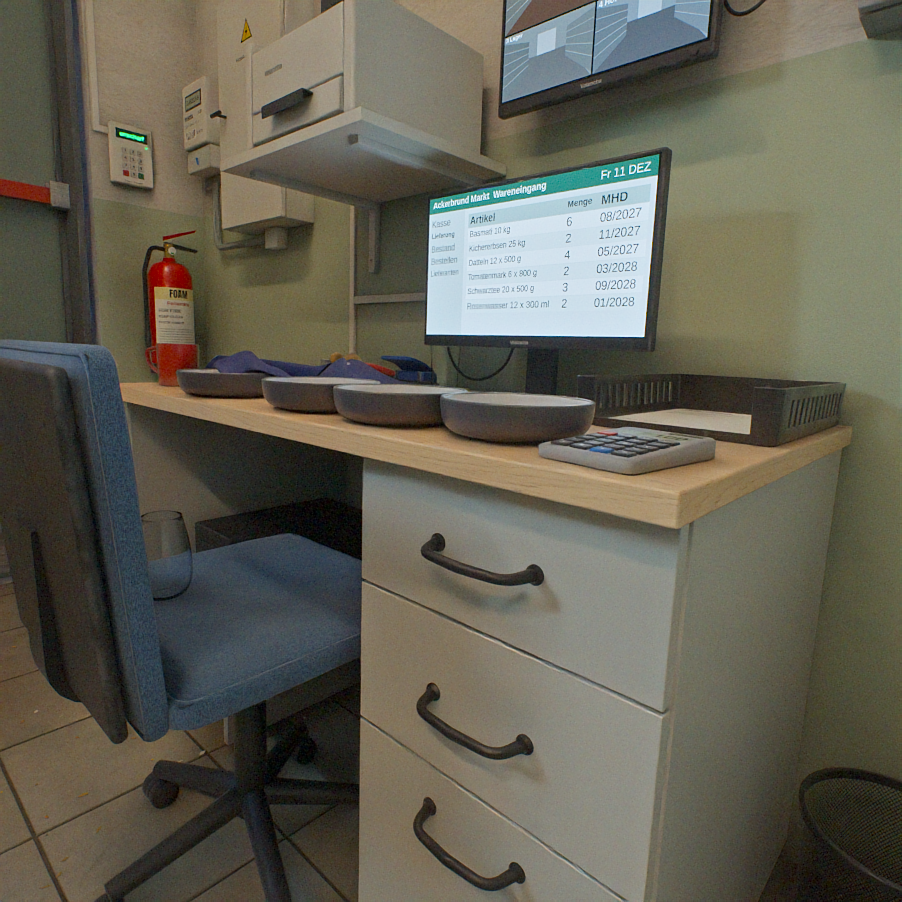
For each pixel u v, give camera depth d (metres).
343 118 1.023
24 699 1.388
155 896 0.909
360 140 1.066
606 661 0.520
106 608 0.599
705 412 0.964
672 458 0.505
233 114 1.812
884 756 0.911
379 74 1.061
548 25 1.080
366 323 1.648
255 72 1.224
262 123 1.220
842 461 0.912
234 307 2.138
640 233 0.908
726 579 0.558
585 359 1.196
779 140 0.929
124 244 2.056
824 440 0.753
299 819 1.066
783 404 0.637
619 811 0.526
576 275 0.989
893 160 0.836
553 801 0.575
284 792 0.986
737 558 0.575
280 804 0.989
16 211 1.935
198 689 0.669
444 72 1.173
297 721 1.342
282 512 1.440
